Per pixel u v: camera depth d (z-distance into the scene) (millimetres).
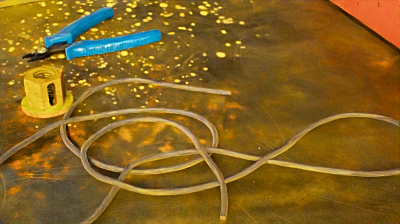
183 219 422
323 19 733
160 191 441
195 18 736
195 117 533
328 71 615
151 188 451
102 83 582
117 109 550
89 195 444
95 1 786
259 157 477
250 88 584
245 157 479
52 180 460
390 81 597
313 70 617
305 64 629
